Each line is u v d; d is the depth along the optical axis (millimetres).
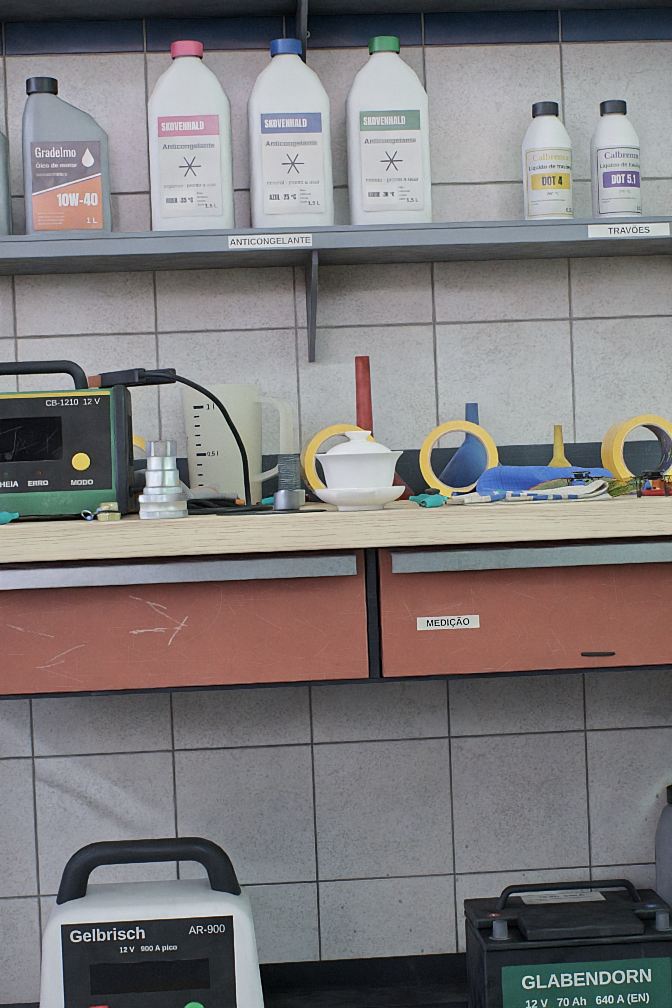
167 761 2682
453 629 2092
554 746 2719
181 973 2171
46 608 2061
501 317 2703
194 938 2172
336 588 2082
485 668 2095
